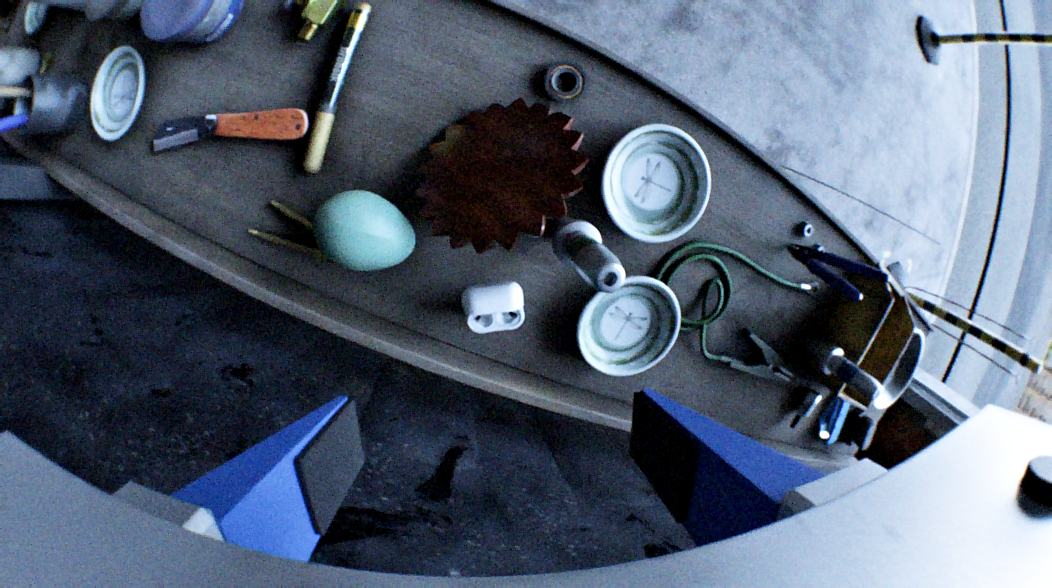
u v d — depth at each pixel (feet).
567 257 0.858
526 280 1.097
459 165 0.883
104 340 0.516
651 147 0.992
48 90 0.439
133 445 0.377
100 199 0.698
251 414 0.682
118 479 0.298
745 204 1.114
